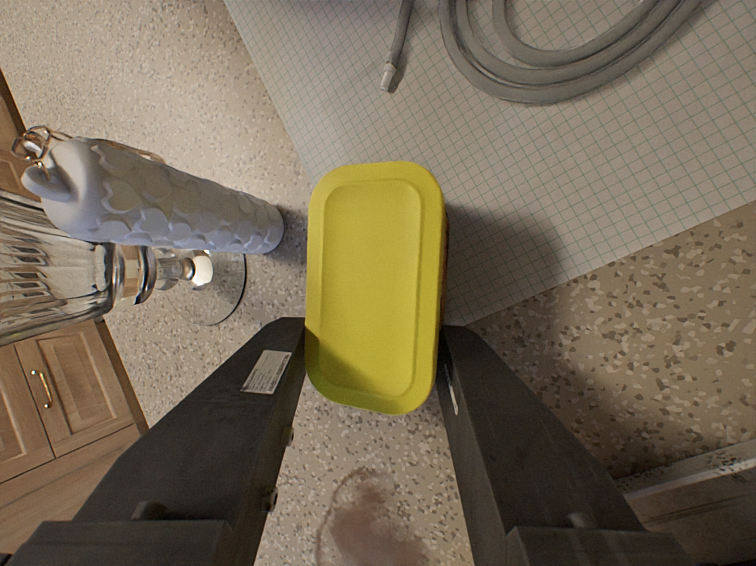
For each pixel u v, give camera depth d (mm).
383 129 150
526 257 131
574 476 72
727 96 106
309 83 163
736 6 104
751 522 102
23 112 259
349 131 156
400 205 99
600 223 121
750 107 105
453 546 150
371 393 105
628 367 121
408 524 157
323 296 110
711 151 109
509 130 131
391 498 160
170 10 195
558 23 122
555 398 131
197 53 189
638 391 120
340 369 110
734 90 106
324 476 174
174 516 60
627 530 64
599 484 71
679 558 55
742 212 107
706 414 113
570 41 121
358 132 155
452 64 137
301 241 170
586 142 121
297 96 166
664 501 110
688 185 111
